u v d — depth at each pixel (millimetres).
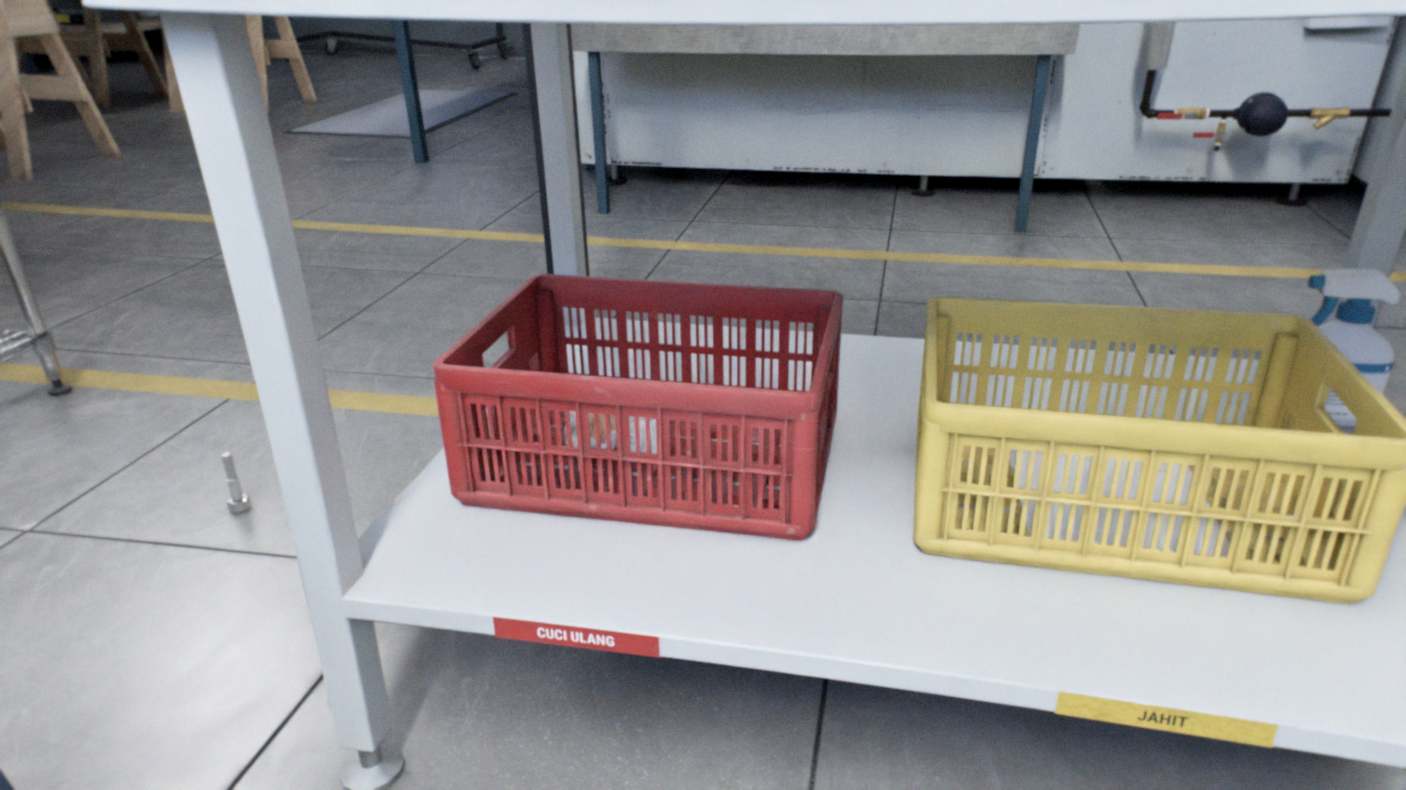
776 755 1070
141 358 2071
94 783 1064
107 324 2244
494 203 3179
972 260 2591
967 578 946
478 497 1054
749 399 936
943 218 2957
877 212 3031
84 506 1555
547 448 1017
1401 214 1251
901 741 1087
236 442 1733
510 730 1109
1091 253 2628
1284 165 2907
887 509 1057
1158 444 873
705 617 897
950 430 907
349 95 5125
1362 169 2862
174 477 1629
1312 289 2349
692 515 1008
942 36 2613
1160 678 824
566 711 1133
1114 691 811
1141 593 925
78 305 2354
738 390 936
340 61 6320
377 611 933
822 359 1000
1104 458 896
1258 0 552
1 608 1334
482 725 1117
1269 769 1057
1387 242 1268
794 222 2944
